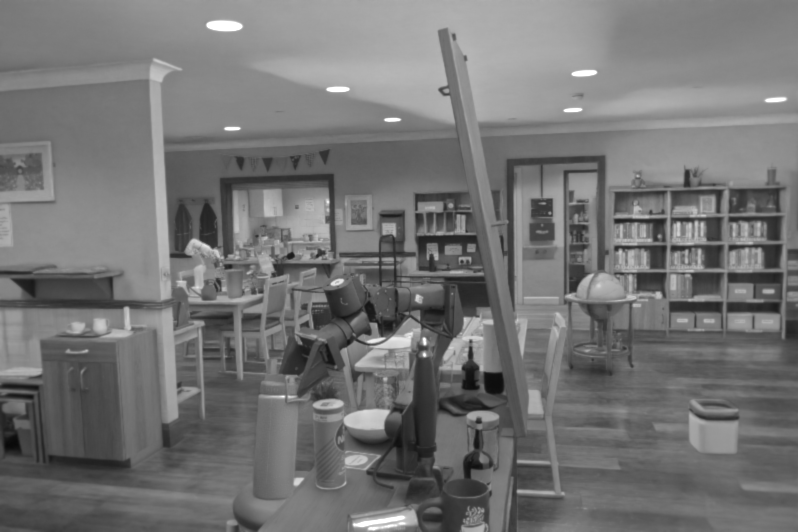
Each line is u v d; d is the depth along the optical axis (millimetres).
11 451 4226
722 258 7248
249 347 7331
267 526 1217
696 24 3449
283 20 3218
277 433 1139
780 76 4949
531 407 3447
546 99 5833
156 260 4163
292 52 3878
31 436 4098
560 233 9815
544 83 5059
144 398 4049
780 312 7137
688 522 3086
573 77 4842
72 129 4216
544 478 3634
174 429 4288
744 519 3098
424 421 1239
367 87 5061
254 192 12416
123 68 4050
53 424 3933
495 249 1734
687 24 3446
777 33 3662
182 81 4647
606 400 5045
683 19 3349
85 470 3889
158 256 4158
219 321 6783
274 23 3265
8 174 4347
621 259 7423
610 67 4510
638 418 4604
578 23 3390
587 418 4634
